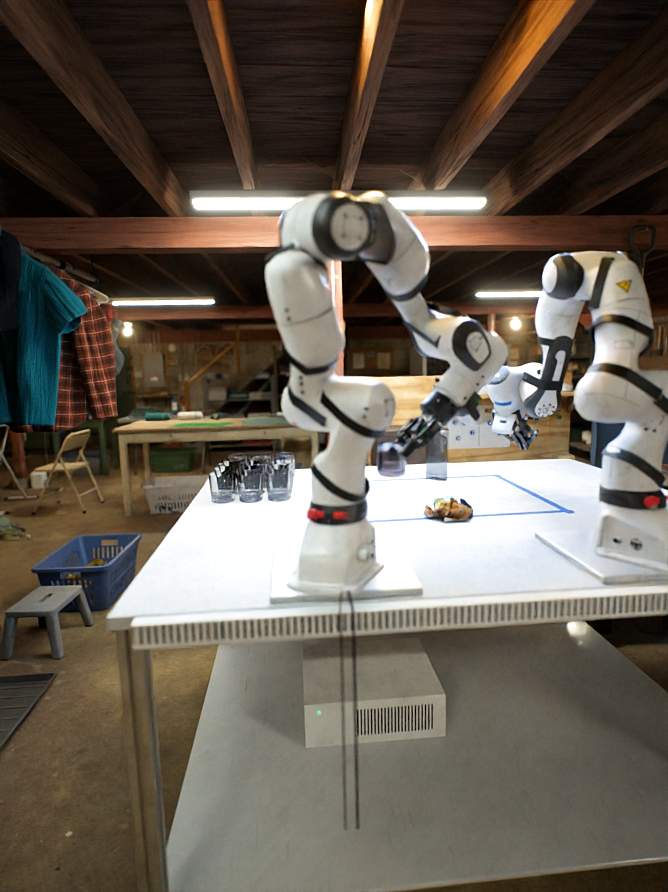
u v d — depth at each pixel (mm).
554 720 1614
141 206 2979
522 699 1718
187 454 6923
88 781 1719
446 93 1820
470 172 2574
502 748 1501
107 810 1604
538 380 1454
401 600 958
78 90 1405
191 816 1296
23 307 2224
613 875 1364
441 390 1156
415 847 1198
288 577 1033
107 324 2549
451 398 1144
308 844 1212
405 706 1529
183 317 6030
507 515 1472
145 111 1897
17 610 2466
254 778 1412
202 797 1353
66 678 2305
